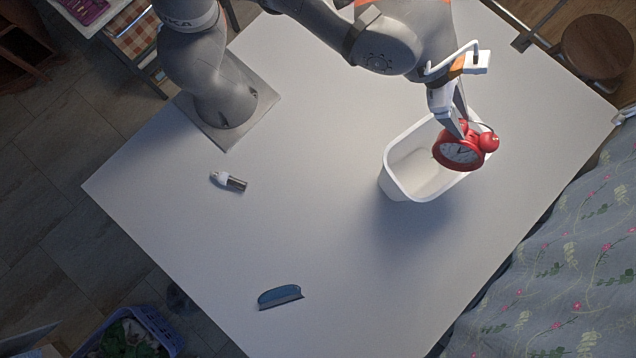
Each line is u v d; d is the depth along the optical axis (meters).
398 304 1.207
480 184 1.271
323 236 1.243
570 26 1.537
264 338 1.190
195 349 1.946
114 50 1.618
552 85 1.330
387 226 1.248
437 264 1.227
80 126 2.147
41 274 2.010
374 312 1.203
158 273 2.010
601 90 1.929
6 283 2.003
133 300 1.987
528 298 0.989
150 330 1.714
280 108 1.318
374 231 1.246
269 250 1.236
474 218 1.252
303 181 1.274
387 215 1.254
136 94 2.179
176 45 0.870
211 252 1.235
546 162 1.284
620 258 0.806
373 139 1.298
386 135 1.301
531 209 1.257
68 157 2.117
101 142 2.131
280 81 1.334
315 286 1.217
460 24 1.370
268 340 1.189
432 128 1.130
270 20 1.374
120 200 1.264
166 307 1.981
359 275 1.222
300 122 1.309
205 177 1.277
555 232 1.129
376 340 1.189
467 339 1.086
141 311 1.813
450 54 0.538
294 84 1.332
